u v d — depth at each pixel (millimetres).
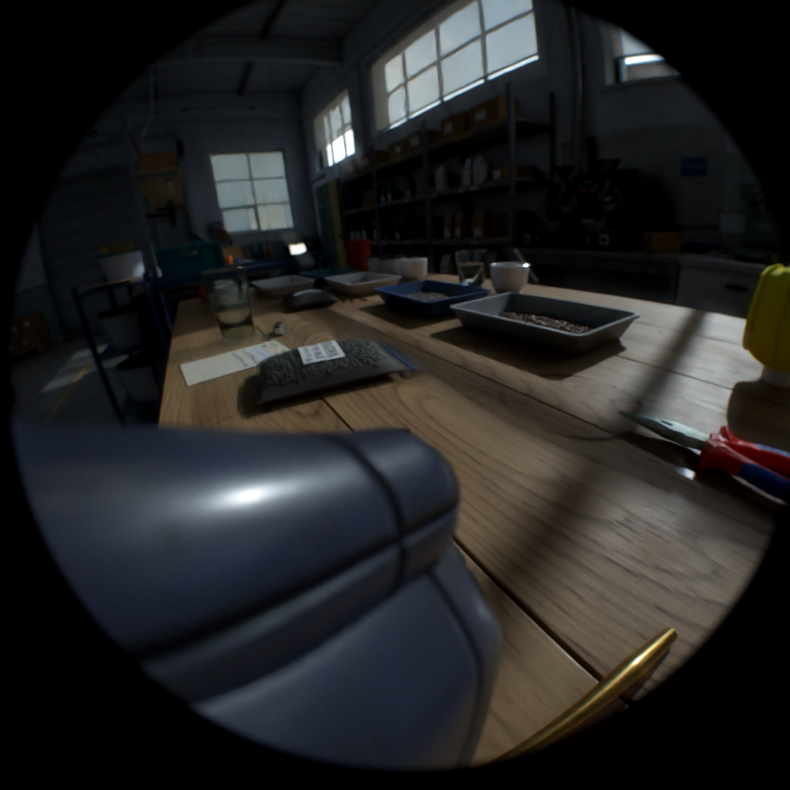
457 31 2811
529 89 2388
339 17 3726
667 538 169
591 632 132
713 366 354
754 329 296
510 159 2216
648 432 259
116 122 3790
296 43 4080
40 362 4164
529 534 185
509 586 158
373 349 418
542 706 108
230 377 439
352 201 4823
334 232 5119
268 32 3672
